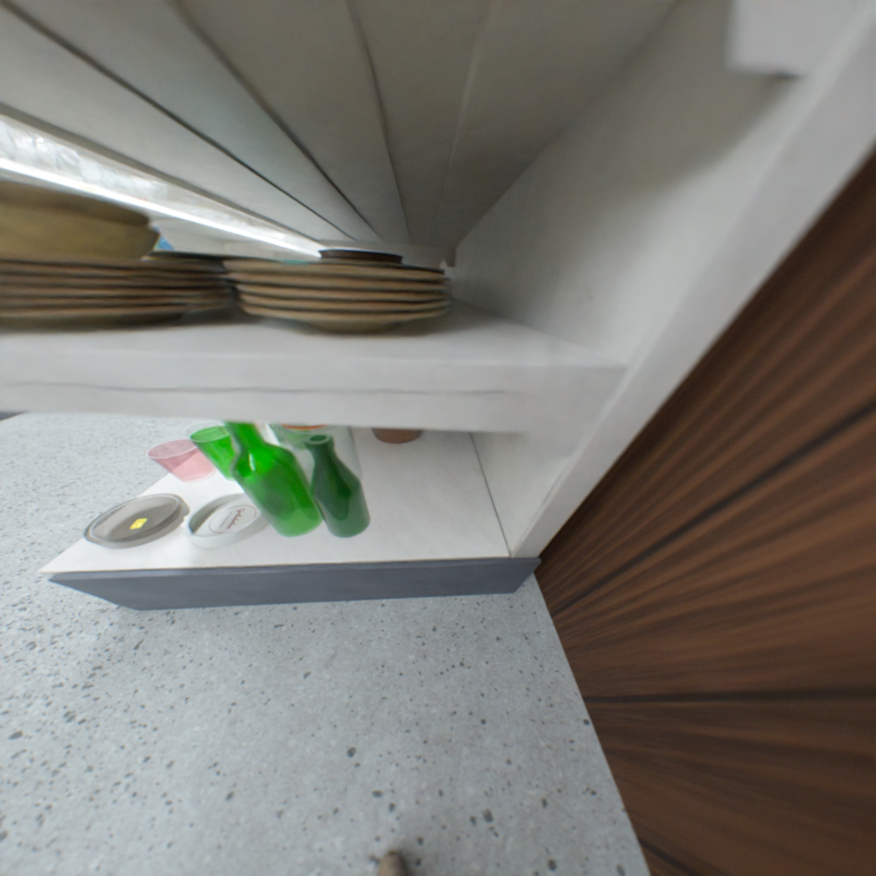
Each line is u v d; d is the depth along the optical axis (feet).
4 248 0.585
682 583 0.795
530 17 0.506
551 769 1.080
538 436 0.741
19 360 0.500
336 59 0.625
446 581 1.442
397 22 0.545
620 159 0.621
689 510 0.777
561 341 0.837
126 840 0.904
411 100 0.773
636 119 0.575
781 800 0.574
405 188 1.489
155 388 0.568
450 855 0.907
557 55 0.602
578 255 0.783
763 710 0.606
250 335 0.695
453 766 1.076
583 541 1.276
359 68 0.648
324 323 0.736
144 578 1.177
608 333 0.654
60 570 1.168
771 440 0.597
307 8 0.511
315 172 1.293
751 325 0.636
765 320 0.610
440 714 1.204
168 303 0.719
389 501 1.627
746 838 0.634
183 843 0.904
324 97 0.780
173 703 1.197
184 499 1.566
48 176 3.963
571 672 1.359
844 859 0.489
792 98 0.332
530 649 1.438
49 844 0.892
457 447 2.209
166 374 0.536
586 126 0.752
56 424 3.257
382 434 2.107
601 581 1.147
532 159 1.085
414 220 2.223
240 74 0.707
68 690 1.218
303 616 1.529
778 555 0.583
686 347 0.555
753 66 0.313
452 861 0.898
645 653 0.921
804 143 0.351
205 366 0.529
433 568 1.290
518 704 1.245
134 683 1.249
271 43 0.609
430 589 1.528
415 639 1.454
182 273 0.706
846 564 0.491
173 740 1.102
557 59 0.612
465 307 2.027
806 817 0.537
